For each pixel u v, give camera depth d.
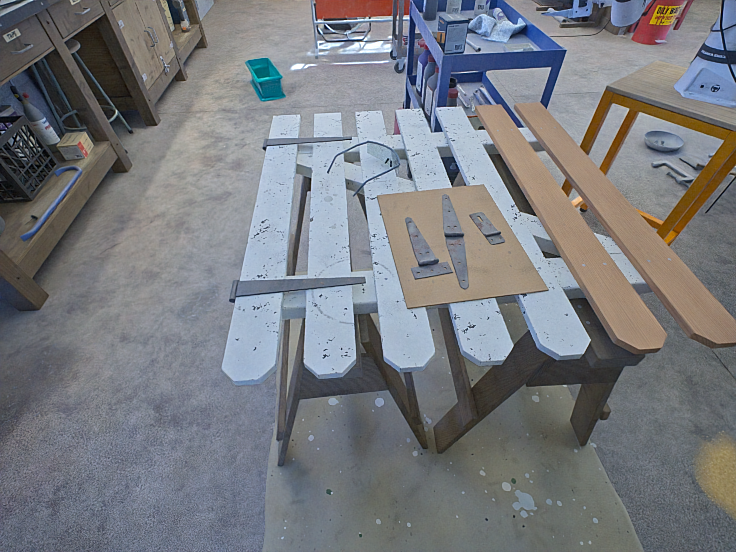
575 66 3.518
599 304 0.702
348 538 1.098
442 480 1.196
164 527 1.125
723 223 2.007
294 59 3.753
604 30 4.205
